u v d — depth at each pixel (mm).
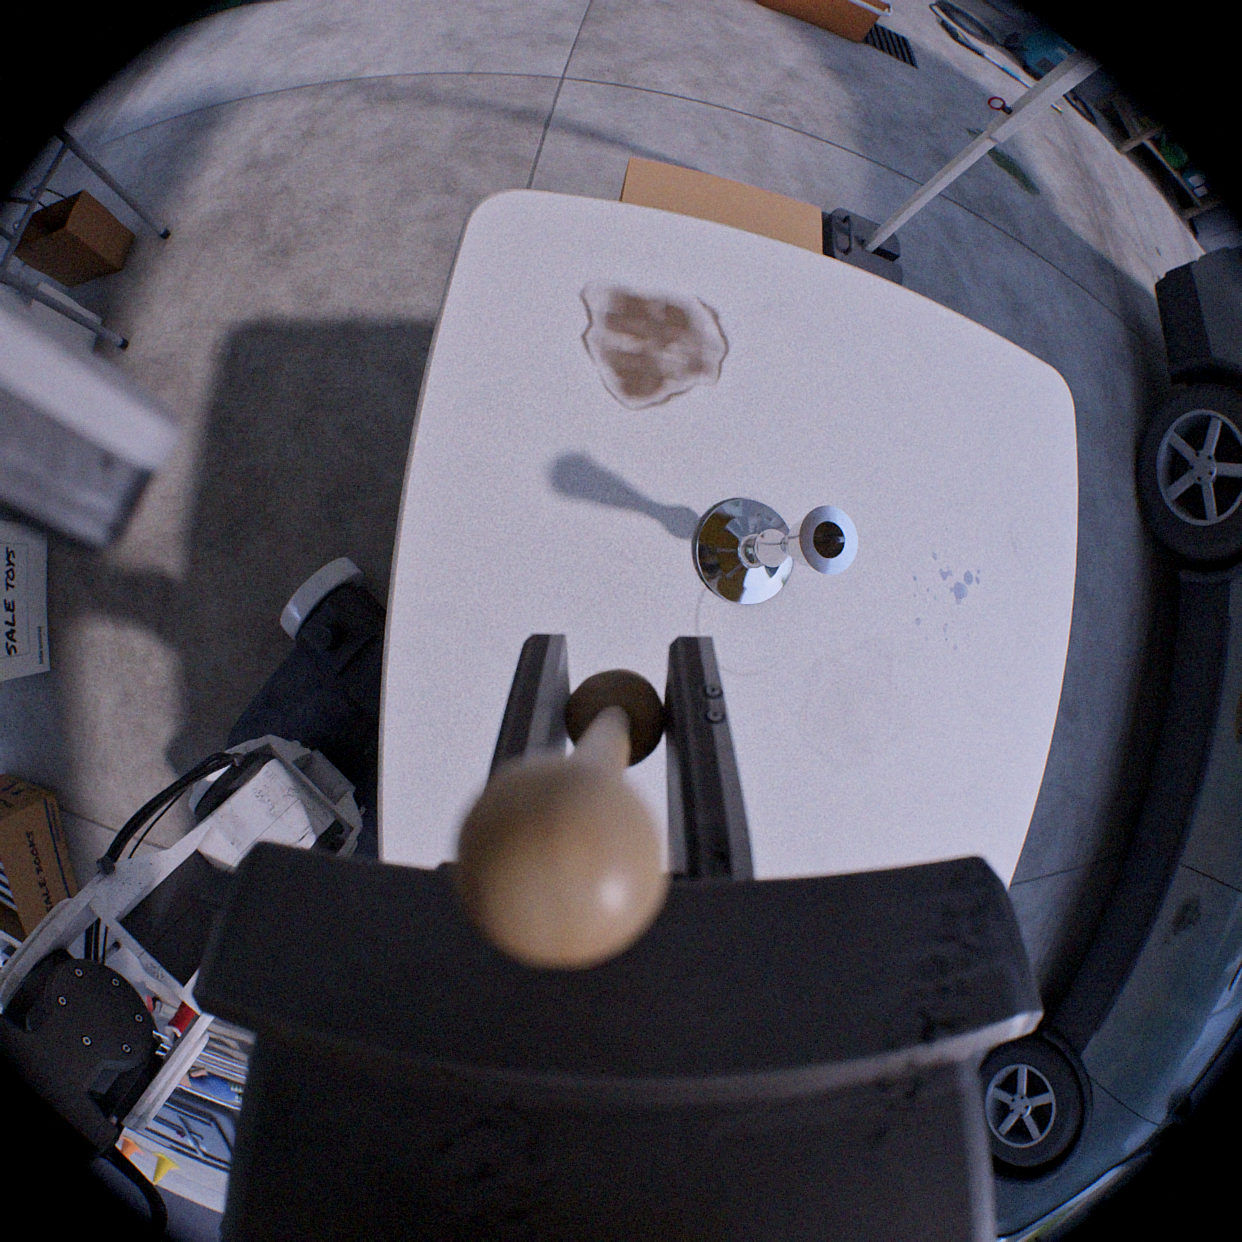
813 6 981
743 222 848
